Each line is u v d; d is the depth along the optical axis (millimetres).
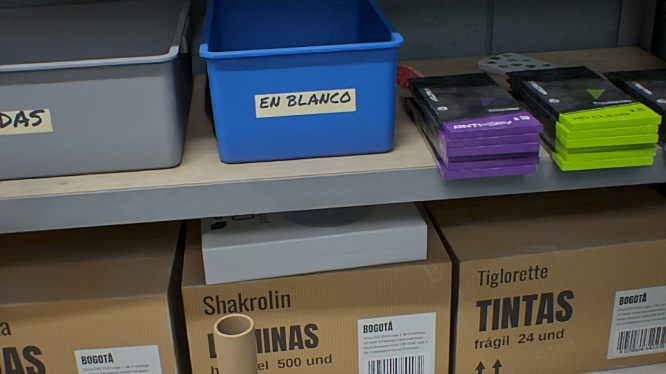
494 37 1273
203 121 1045
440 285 1029
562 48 1292
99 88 856
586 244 1045
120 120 874
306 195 891
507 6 1254
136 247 1079
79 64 837
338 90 885
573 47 1293
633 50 1271
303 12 1141
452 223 1110
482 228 1094
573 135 853
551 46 1289
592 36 1289
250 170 897
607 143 858
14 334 982
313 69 871
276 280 997
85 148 884
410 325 1049
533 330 1079
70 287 994
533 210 1137
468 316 1053
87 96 859
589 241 1052
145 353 1006
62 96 856
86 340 992
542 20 1269
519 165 862
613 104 899
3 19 1103
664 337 1119
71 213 871
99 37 1125
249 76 867
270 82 873
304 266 998
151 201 875
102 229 1131
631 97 918
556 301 1065
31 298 974
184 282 995
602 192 1182
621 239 1054
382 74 882
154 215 882
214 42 1005
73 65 836
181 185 873
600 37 1291
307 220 1025
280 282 999
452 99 933
